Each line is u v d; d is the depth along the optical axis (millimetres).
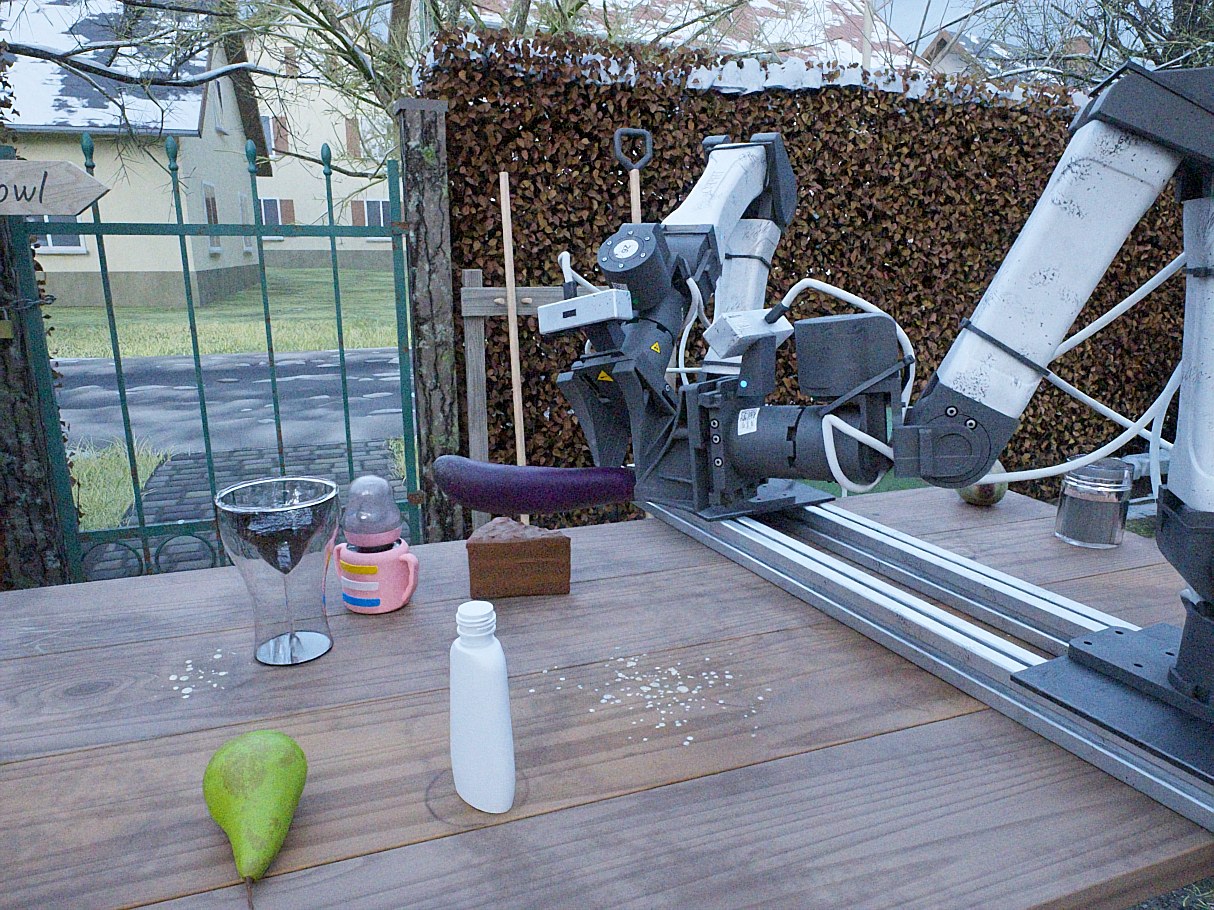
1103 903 478
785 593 869
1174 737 532
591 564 945
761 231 1007
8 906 447
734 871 479
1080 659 630
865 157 3028
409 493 2671
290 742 514
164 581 886
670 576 912
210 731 613
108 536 2395
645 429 755
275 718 634
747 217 1032
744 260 1015
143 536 2428
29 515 2292
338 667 709
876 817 526
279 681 685
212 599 842
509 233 2344
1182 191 525
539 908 451
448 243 2508
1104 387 4009
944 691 677
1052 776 567
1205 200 493
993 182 3244
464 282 2366
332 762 578
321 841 500
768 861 487
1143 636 651
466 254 2618
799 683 688
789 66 2831
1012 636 775
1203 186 488
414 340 2573
